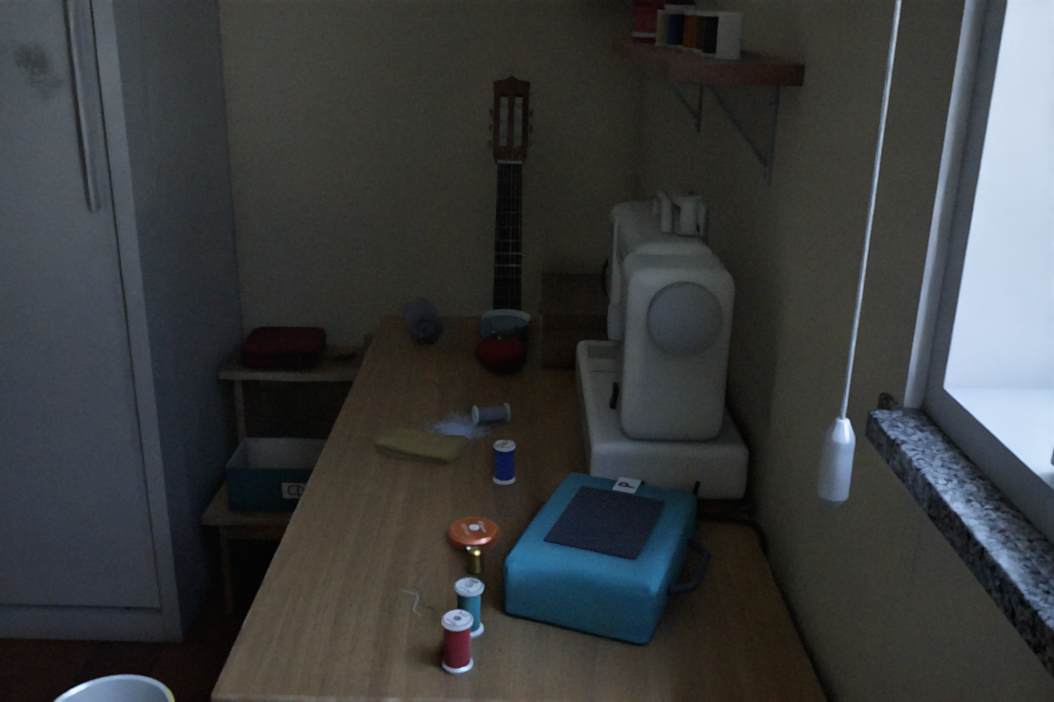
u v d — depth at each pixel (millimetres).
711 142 1401
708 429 1042
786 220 994
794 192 966
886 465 710
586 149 2305
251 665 801
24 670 1951
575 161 2314
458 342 1575
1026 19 572
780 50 1028
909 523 666
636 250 1066
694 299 969
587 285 1590
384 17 2209
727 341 1016
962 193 624
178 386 1995
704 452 1053
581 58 2237
